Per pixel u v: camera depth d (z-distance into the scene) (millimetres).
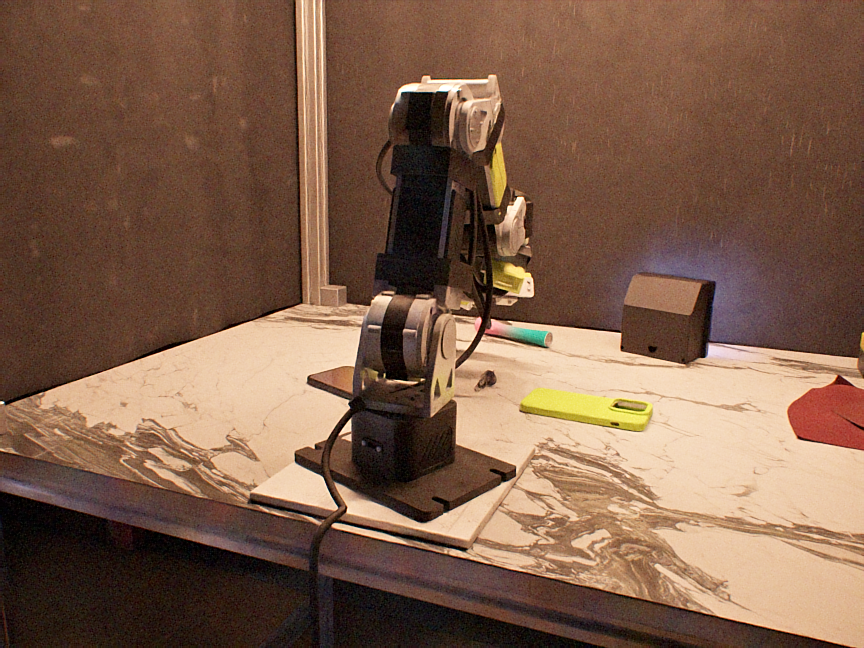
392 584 622
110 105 995
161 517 717
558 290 1335
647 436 832
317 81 1377
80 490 742
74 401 906
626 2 1196
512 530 621
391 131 697
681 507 667
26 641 1780
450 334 683
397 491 649
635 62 1213
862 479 732
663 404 938
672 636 538
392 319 662
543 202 1313
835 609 522
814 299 1181
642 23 1196
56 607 1913
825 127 1130
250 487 690
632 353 1168
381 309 671
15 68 865
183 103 1123
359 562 632
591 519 643
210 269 1218
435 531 600
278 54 1344
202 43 1147
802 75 1127
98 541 2226
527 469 740
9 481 785
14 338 906
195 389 959
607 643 559
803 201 1161
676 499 683
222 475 713
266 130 1342
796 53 1123
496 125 746
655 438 826
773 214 1180
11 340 902
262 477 711
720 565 575
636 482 716
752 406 937
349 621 1882
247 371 1039
